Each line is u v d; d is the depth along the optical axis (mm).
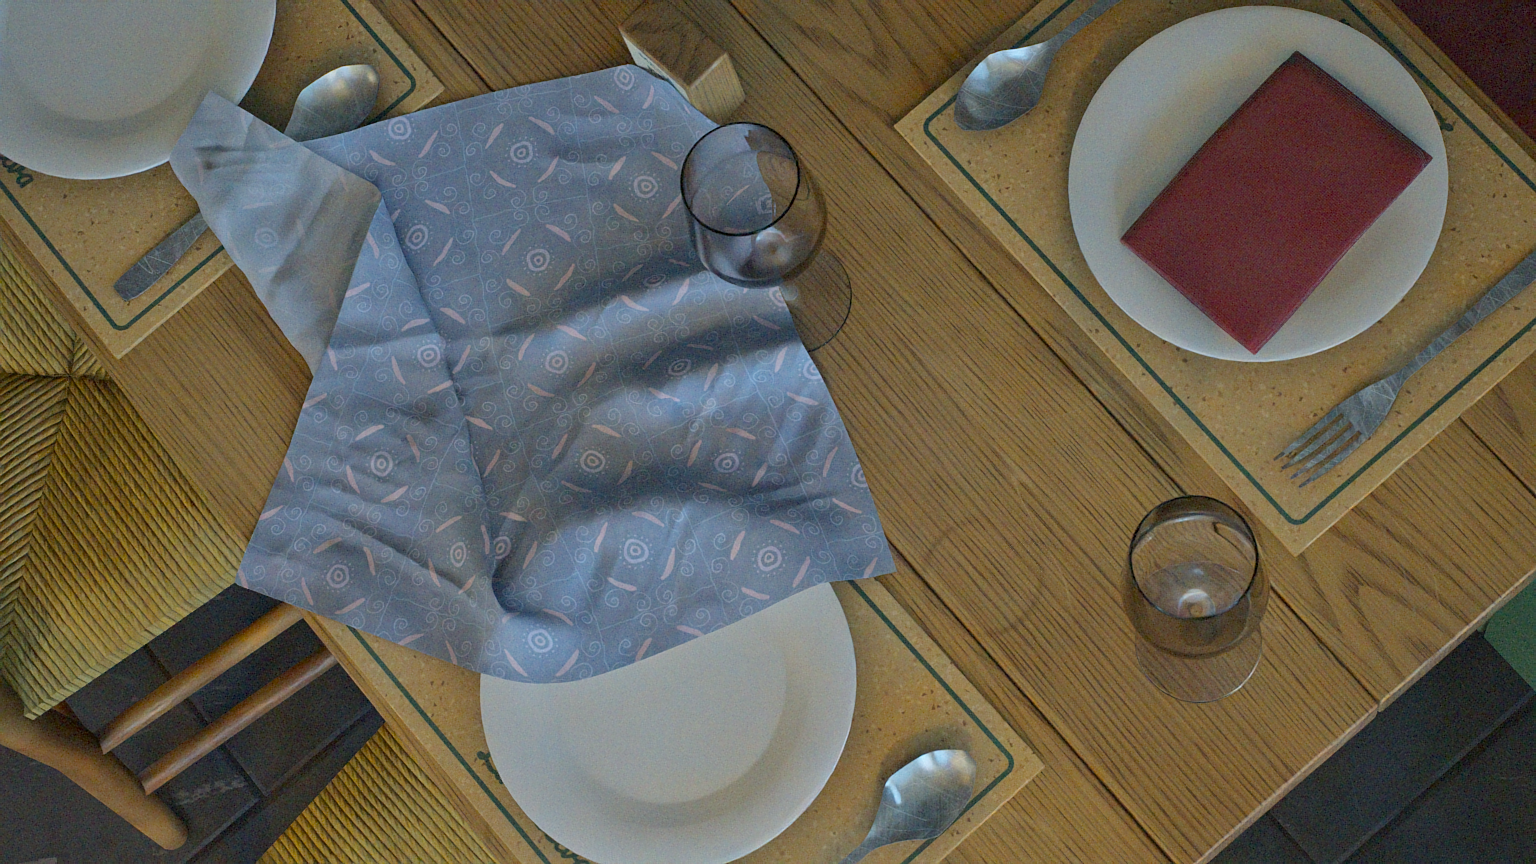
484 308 1809
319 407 1801
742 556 1727
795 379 1762
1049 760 1694
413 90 1849
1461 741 2407
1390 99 1743
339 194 1838
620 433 1768
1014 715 1703
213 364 1826
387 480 1783
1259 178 1732
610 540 1738
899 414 1758
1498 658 2420
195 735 2401
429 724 1745
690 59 1755
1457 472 1704
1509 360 1712
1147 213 1739
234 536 2120
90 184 1863
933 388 1759
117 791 2335
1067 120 1785
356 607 1767
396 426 1791
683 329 1786
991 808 1688
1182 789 1680
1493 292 1719
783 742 1701
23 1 1891
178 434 1818
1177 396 1733
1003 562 1727
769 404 1767
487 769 1734
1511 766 2397
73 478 2152
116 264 1847
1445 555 1693
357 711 2541
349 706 2543
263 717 2551
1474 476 1702
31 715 2126
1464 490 1701
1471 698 2415
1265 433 1721
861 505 1745
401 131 1843
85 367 2184
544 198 1822
